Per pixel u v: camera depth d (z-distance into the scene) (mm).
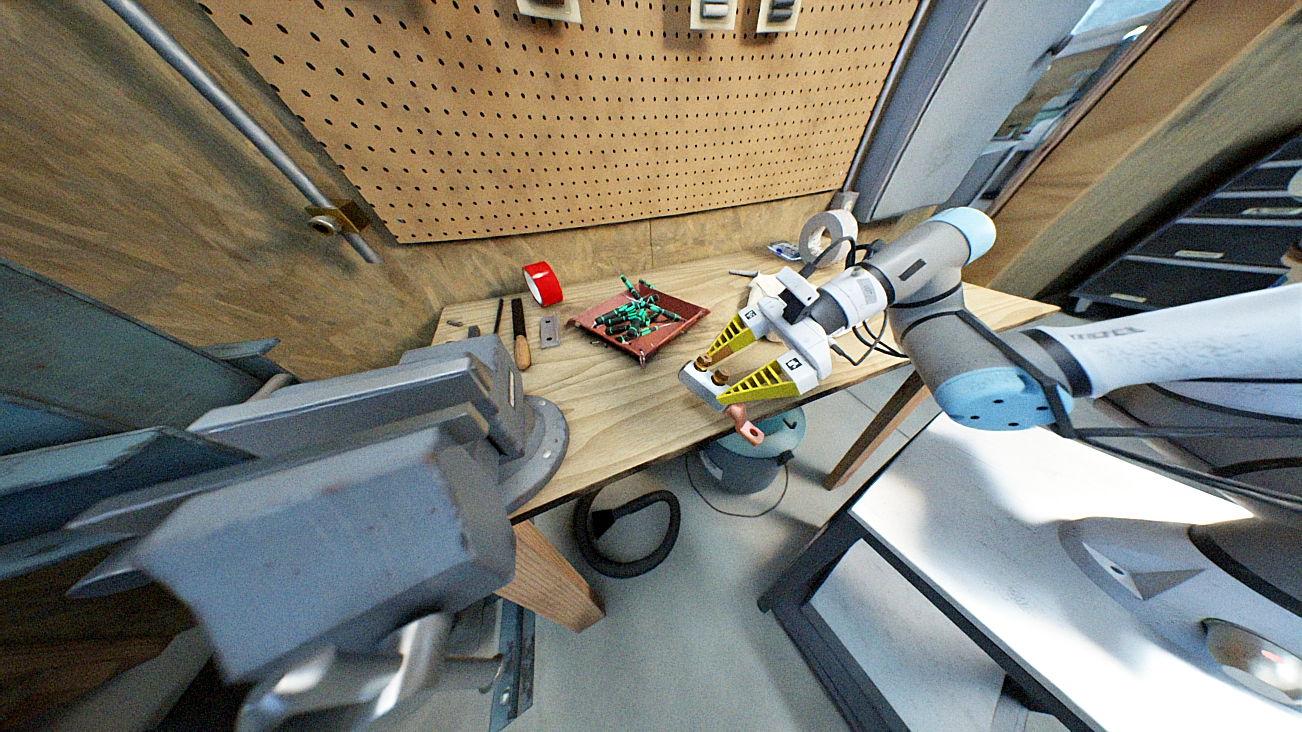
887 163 881
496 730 822
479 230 623
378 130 507
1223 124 1613
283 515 164
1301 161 1640
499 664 274
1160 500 458
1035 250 1790
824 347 298
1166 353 230
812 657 795
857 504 432
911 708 678
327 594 176
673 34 568
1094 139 1520
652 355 552
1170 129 1486
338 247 587
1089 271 2298
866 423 1488
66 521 374
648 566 1008
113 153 486
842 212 750
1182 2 1369
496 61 506
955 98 815
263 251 566
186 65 425
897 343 385
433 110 512
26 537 373
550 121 566
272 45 451
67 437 338
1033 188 1658
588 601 770
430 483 182
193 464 374
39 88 456
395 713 183
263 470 173
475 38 489
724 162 736
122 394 353
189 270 561
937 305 321
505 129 550
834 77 730
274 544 166
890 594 797
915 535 405
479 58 499
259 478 174
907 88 817
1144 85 1435
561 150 595
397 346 726
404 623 202
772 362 326
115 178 497
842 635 740
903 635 747
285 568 170
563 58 530
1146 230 2139
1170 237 1847
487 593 235
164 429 347
